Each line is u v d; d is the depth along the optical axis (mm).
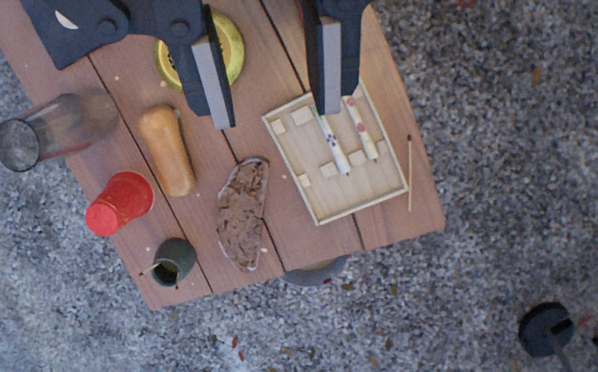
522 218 1045
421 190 510
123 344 1947
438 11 889
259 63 513
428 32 932
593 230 943
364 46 450
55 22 567
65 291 1904
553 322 1093
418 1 892
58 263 1843
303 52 484
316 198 572
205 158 610
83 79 612
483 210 1106
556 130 875
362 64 462
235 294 1608
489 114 954
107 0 97
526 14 766
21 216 1805
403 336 1416
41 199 1705
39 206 1726
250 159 573
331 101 121
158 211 683
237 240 640
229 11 490
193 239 685
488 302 1226
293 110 523
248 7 479
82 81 614
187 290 739
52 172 1621
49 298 1960
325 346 1566
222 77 119
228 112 131
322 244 608
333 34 100
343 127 509
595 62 723
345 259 1141
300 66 495
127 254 746
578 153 867
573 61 760
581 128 830
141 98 597
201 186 635
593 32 687
